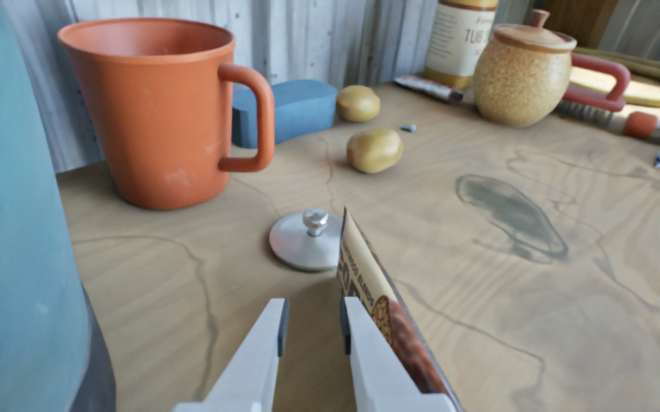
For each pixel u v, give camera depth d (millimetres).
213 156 324
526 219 372
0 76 102
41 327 125
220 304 257
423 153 463
